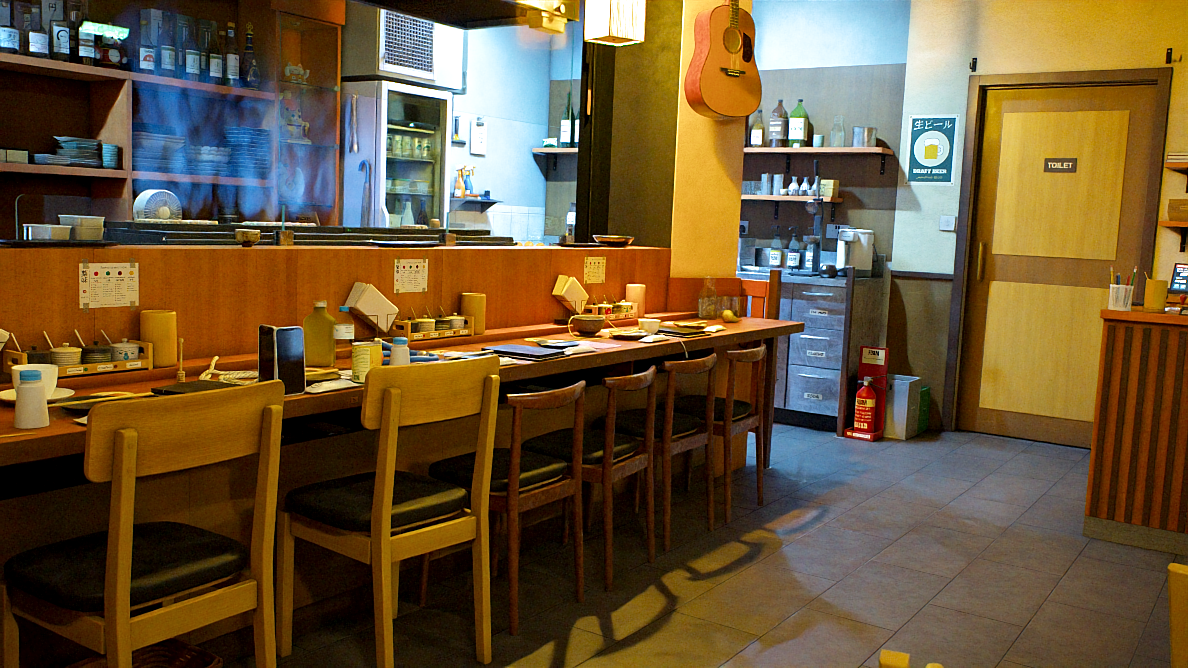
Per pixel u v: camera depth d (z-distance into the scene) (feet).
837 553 12.499
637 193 16.061
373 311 10.568
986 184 19.999
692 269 16.099
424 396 8.255
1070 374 19.356
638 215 16.077
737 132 16.341
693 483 15.458
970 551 12.803
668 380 12.154
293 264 9.922
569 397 9.989
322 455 9.383
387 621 8.155
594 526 13.166
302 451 9.187
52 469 7.905
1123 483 13.362
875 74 20.822
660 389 14.300
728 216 16.430
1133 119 18.499
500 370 10.019
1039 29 19.040
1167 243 18.094
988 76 19.553
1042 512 14.757
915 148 20.462
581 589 10.525
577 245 13.930
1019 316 19.802
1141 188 18.499
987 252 20.071
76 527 7.522
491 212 24.085
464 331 11.602
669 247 15.799
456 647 9.334
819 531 13.369
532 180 25.232
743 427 13.893
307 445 9.227
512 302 12.735
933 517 14.255
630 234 16.183
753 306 16.770
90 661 7.301
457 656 9.146
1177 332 12.903
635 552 12.209
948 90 20.034
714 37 15.156
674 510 14.049
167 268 8.827
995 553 12.766
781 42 21.918
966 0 19.735
